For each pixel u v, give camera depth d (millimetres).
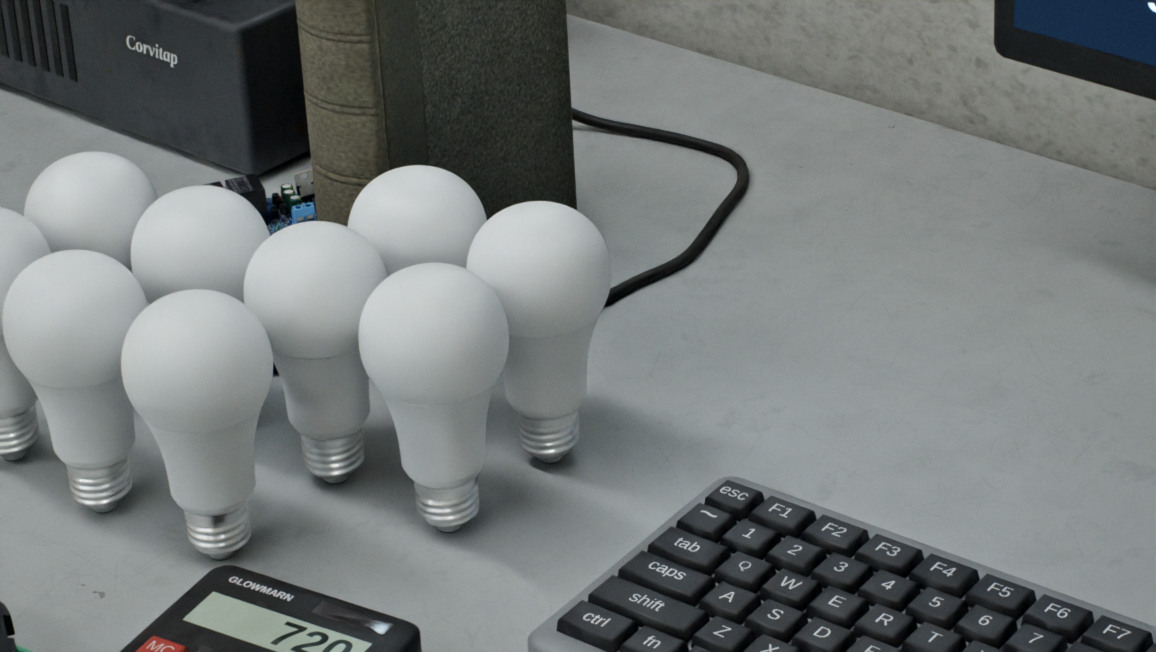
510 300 1167
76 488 1200
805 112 1534
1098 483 1199
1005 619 1074
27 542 1195
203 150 1500
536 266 1162
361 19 1253
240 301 1207
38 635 1135
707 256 1394
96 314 1145
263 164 1483
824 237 1406
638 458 1233
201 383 1108
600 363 1307
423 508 1176
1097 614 1081
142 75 1510
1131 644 1054
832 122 1522
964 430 1241
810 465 1222
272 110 1477
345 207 1303
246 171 1483
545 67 1367
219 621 1106
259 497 1219
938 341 1310
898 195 1443
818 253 1391
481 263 1172
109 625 1139
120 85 1527
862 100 1563
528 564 1165
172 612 1113
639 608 1097
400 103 1286
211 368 1108
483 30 1321
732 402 1271
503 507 1203
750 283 1368
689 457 1232
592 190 1463
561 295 1165
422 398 1130
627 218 1433
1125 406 1252
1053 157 1490
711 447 1238
